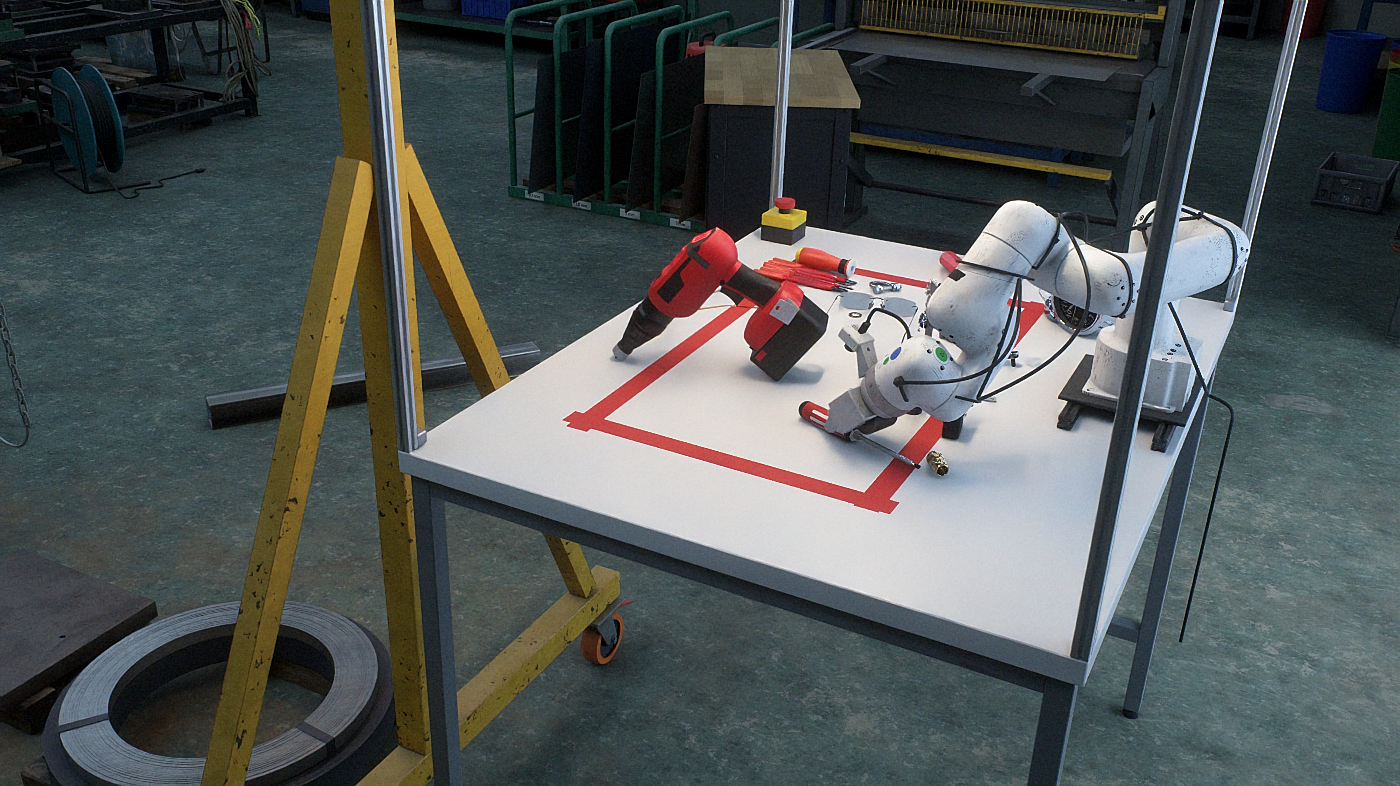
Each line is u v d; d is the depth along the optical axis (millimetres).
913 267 2427
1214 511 3456
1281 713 2704
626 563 3133
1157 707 2706
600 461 1698
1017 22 4840
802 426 1810
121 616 2696
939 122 5099
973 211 5848
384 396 1897
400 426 1691
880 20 4999
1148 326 1177
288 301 4598
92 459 3517
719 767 2497
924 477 1687
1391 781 2530
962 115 5047
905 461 1702
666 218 5489
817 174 3858
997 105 4970
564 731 2576
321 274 1732
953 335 1649
